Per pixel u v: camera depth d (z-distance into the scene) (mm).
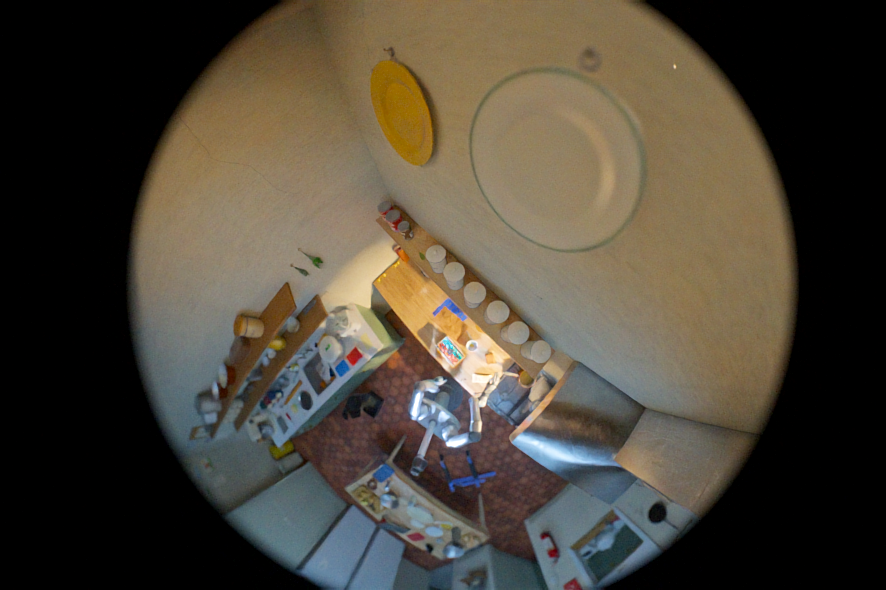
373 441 1753
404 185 753
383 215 1007
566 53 76
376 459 1642
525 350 733
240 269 498
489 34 94
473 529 786
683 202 98
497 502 1384
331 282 1195
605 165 149
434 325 1497
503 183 320
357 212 980
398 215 958
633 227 180
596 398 517
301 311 1067
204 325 358
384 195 1051
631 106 79
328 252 996
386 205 991
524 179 275
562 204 254
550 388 1307
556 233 299
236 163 254
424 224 982
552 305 540
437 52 148
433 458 1702
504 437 1815
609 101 83
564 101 119
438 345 1363
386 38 140
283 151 394
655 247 165
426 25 102
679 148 68
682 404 210
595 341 458
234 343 557
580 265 328
